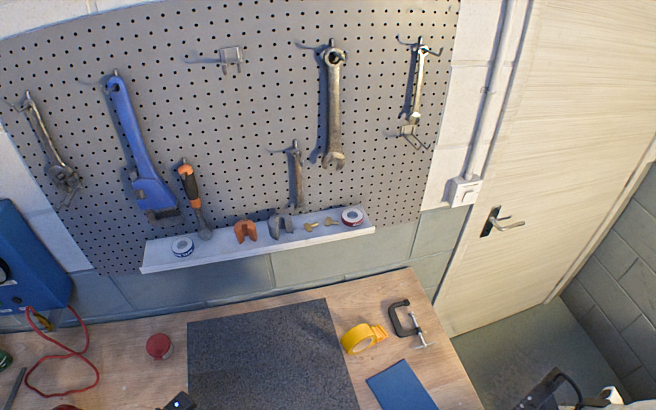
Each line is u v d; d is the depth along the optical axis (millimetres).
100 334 902
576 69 769
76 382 775
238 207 762
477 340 1784
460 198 927
